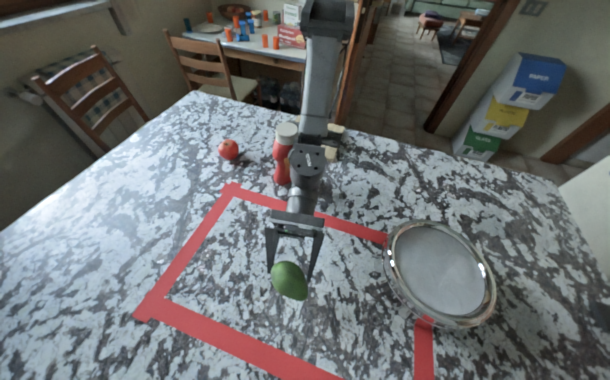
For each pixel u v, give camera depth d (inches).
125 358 14.68
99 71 47.88
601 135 70.57
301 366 14.92
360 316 17.01
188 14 71.21
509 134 69.22
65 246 19.17
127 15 54.49
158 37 63.72
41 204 21.64
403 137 85.28
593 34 55.63
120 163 25.60
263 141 29.49
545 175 76.04
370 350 15.69
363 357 15.42
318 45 14.31
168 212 21.86
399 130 88.06
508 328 17.05
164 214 21.69
